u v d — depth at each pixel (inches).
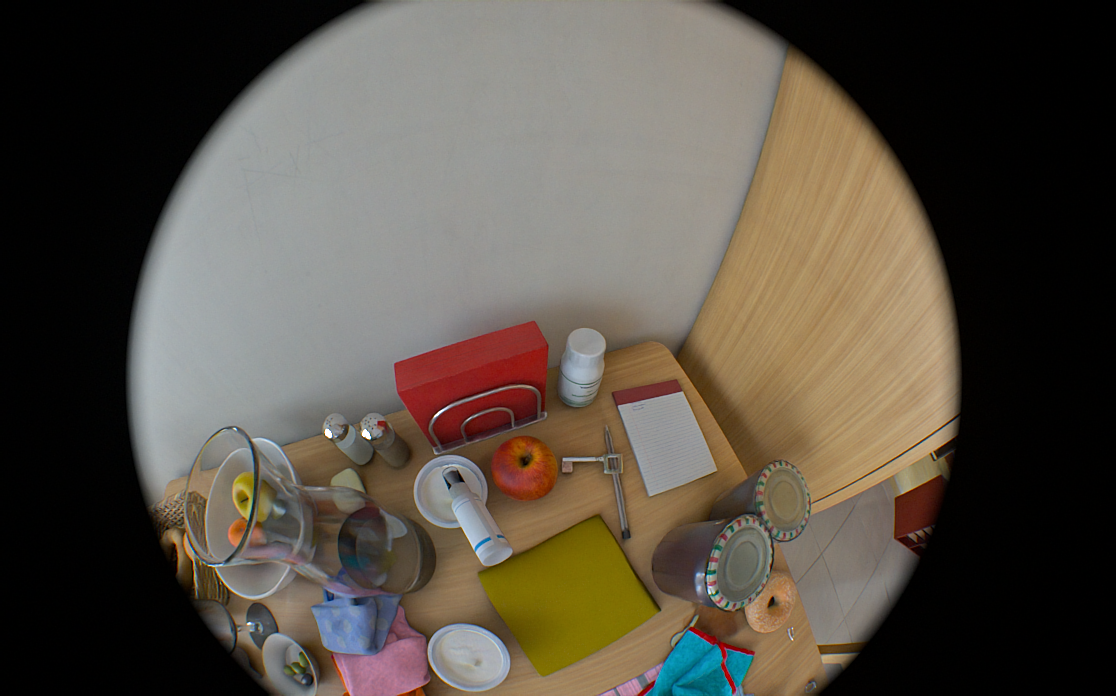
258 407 11.17
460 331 13.67
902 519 27.83
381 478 12.90
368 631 7.30
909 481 35.02
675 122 7.94
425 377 10.32
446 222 9.25
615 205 10.90
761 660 7.02
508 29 4.13
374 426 10.86
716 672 6.87
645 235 12.69
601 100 6.88
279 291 7.89
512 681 7.72
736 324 15.84
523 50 4.86
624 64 5.69
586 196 10.21
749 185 11.26
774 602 8.73
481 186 8.61
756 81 5.95
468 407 12.38
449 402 11.60
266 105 3.00
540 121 7.19
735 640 8.10
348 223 7.58
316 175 5.69
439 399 11.20
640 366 17.33
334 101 4.15
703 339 19.28
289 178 5.22
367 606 7.99
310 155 5.07
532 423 14.97
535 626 9.22
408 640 7.85
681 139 8.66
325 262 8.19
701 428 15.02
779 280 11.67
